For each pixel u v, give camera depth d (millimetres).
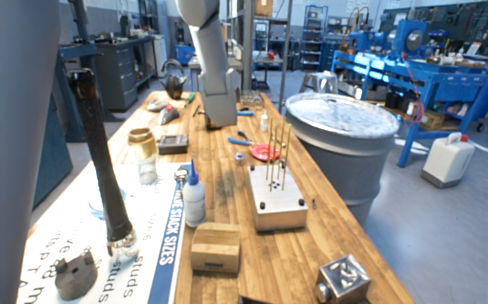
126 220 358
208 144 769
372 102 3285
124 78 3403
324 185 606
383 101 3373
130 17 4899
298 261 403
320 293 334
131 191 534
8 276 152
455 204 2030
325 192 580
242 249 418
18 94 145
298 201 461
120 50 3279
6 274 151
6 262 150
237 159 660
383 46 3464
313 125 984
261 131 892
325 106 1312
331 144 967
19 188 152
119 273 362
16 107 145
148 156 531
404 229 1729
